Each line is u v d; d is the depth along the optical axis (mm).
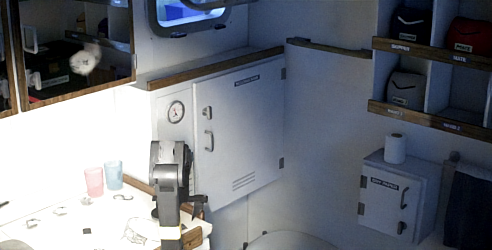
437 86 1917
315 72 2411
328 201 2540
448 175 2111
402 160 2136
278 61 2448
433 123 1873
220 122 2260
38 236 1803
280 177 2699
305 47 2336
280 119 2553
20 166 1887
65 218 1917
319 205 2581
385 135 2258
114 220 1911
